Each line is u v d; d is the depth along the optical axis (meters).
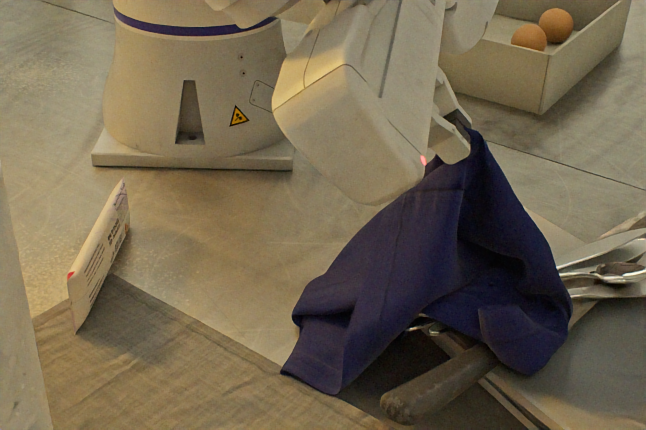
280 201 0.724
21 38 1.052
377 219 0.610
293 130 0.393
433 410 0.449
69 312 0.580
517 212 0.485
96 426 0.490
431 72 0.460
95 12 1.150
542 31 1.017
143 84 0.746
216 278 0.623
